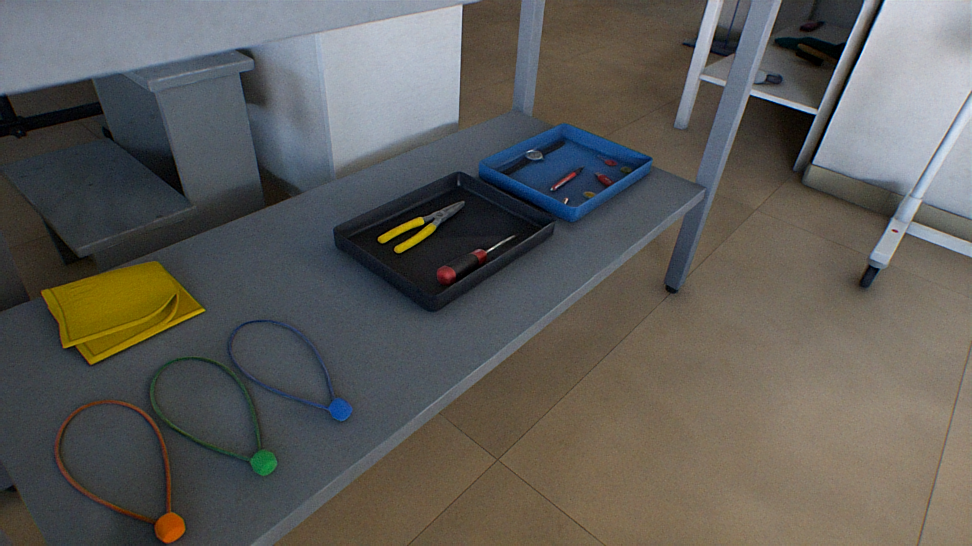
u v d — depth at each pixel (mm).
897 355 1281
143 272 831
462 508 924
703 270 1487
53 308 792
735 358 1239
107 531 563
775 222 1704
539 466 996
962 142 1590
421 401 718
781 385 1185
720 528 926
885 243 1400
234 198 1199
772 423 1105
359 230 988
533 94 1458
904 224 1480
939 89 1575
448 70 1369
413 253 955
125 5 283
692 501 962
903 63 1603
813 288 1458
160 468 620
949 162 1629
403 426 687
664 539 906
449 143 1294
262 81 1291
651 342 1261
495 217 1059
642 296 1385
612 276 1439
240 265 903
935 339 1333
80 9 270
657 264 1493
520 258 970
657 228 1082
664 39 3180
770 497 977
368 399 714
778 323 1341
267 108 1328
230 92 1091
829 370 1229
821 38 2597
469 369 766
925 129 1633
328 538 871
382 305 853
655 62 2840
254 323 804
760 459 1037
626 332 1281
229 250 931
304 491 612
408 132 1361
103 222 1049
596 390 1141
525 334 836
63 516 572
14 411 664
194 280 867
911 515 968
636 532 912
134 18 288
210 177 1138
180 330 784
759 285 1452
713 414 1113
